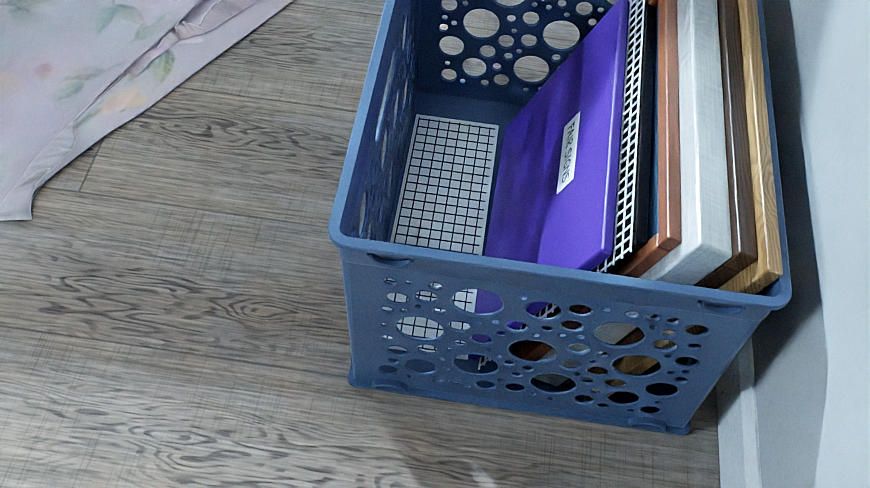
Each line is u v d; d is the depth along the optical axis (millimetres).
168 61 1187
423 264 737
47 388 922
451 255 719
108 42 1195
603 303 752
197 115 1141
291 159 1108
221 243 1033
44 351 945
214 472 882
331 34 1236
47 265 1004
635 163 805
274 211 1063
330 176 1097
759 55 857
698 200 750
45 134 1107
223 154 1107
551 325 792
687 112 818
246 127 1134
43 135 1106
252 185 1083
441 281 758
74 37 1205
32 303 976
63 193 1061
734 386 901
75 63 1175
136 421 907
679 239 749
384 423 920
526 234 938
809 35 859
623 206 800
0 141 1098
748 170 782
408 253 718
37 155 1086
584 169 868
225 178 1086
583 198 844
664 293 712
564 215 869
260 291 1000
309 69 1196
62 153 1082
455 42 1240
